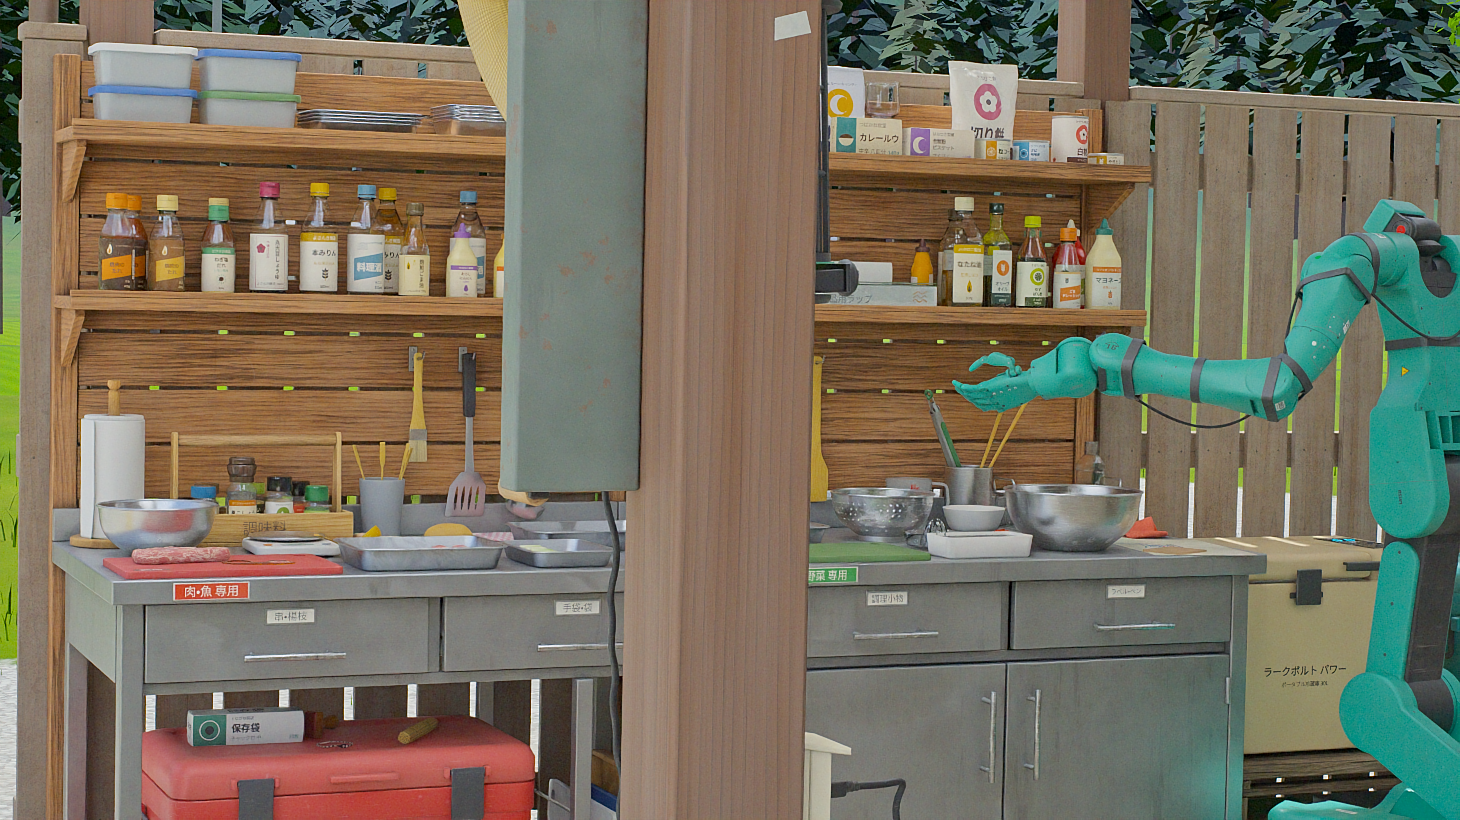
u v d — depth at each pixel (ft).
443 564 14.419
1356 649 17.617
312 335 16.176
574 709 14.781
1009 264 17.493
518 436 6.863
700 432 6.779
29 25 15.570
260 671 14.029
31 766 15.792
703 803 6.835
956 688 15.682
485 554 14.492
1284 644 17.389
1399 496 15.976
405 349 16.407
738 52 6.768
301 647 14.109
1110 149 18.493
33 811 15.810
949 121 17.814
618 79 6.921
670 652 6.799
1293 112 19.075
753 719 6.879
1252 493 19.102
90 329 15.862
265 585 13.916
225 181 15.916
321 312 15.495
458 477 16.393
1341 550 17.726
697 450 6.779
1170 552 16.199
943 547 15.665
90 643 14.606
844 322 17.582
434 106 16.402
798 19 6.827
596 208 6.915
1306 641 17.457
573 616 14.708
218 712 14.696
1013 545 15.788
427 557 14.372
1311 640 17.472
